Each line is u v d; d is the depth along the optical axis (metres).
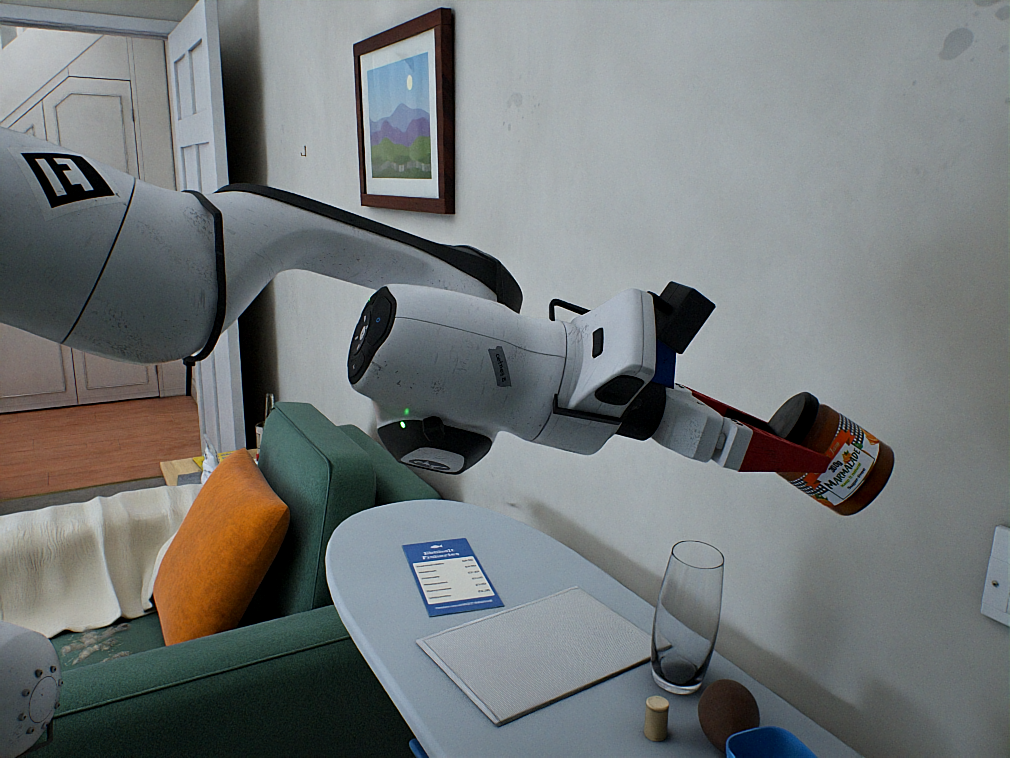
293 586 1.649
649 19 1.023
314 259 0.568
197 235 0.469
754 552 0.959
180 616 1.570
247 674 1.383
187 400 5.171
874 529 0.809
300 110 2.436
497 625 0.980
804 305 0.856
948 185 0.705
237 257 0.487
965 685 0.740
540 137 1.276
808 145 0.830
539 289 1.327
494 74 1.383
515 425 0.530
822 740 0.793
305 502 1.618
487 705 0.830
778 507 0.918
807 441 0.575
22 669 0.560
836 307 0.821
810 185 0.833
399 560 1.152
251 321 3.408
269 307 3.082
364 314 0.531
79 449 4.216
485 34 1.396
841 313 0.816
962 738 0.749
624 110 1.085
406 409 0.527
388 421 0.575
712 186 0.956
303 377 2.741
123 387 5.098
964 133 0.688
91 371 4.986
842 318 0.816
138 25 3.340
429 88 1.570
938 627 0.758
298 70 2.410
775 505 0.922
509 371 0.506
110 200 0.439
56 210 0.419
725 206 0.941
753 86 0.886
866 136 0.770
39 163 0.423
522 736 0.791
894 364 0.770
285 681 1.410
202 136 2.927
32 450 4.188
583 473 1.269
